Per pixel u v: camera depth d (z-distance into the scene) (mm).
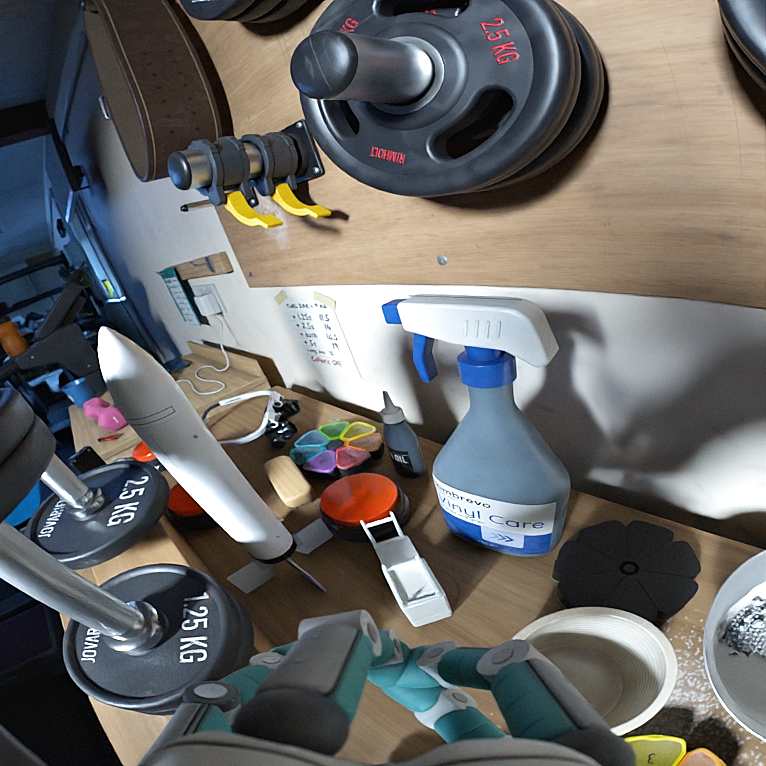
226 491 256
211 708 75
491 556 308
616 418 325
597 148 185
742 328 200
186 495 425
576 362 324
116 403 208
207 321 1002
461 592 279
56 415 2516
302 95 219
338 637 76
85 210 1415
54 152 811
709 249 178
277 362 818
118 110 386
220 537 397
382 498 363
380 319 487
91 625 149
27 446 112
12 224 3098
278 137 328
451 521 321
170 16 265
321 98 154
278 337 737
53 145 779
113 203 1048
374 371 573
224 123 408
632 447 328
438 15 123
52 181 1084
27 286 4783
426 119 181
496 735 76
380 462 474
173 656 163
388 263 390
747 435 232
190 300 1005
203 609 196
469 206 282
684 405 266
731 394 230
